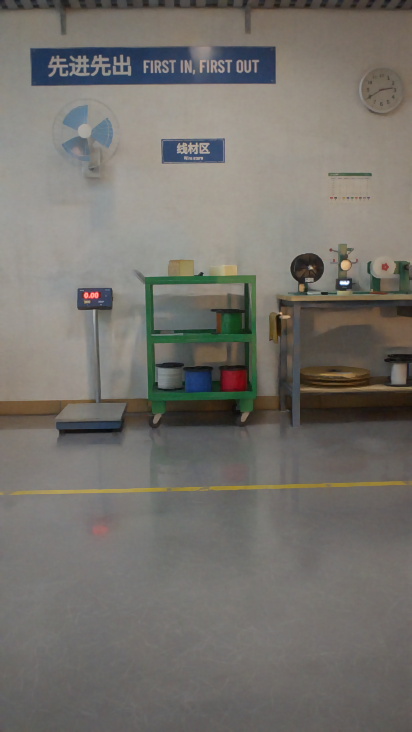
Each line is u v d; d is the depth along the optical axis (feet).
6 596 6.079
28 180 13.926
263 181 14.113
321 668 4.871
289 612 5.727
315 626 5.481
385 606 5.793
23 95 13.677
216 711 4.392
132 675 4.820
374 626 5.457
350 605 5.828
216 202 14.138
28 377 14.515
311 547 7.134
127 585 6.293
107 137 13.106
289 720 4.284
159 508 8.452
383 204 14.274
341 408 14.844
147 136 13.892
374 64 13.851
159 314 14.429
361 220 14.305
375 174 14.177
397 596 5.973
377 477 9.623
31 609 5.831
